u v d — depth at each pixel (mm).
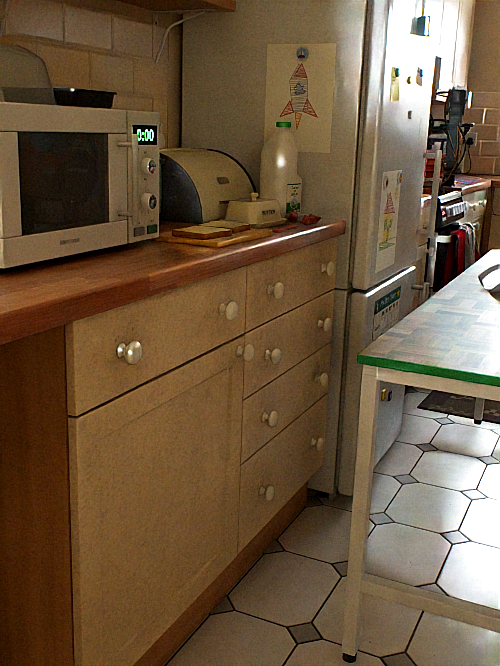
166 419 1454
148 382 1372
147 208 1529
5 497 1292
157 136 1548
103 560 1324
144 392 1358
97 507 1275
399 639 1801
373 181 2159
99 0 1990
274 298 1833
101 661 1355
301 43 2161
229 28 2244
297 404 2083
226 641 1773
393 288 2505
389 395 2645
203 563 1695
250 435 1819
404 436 3013
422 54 2420
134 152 1415
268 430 1918
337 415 2366
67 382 1179
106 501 1307
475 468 2745
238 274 1636
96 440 1244
